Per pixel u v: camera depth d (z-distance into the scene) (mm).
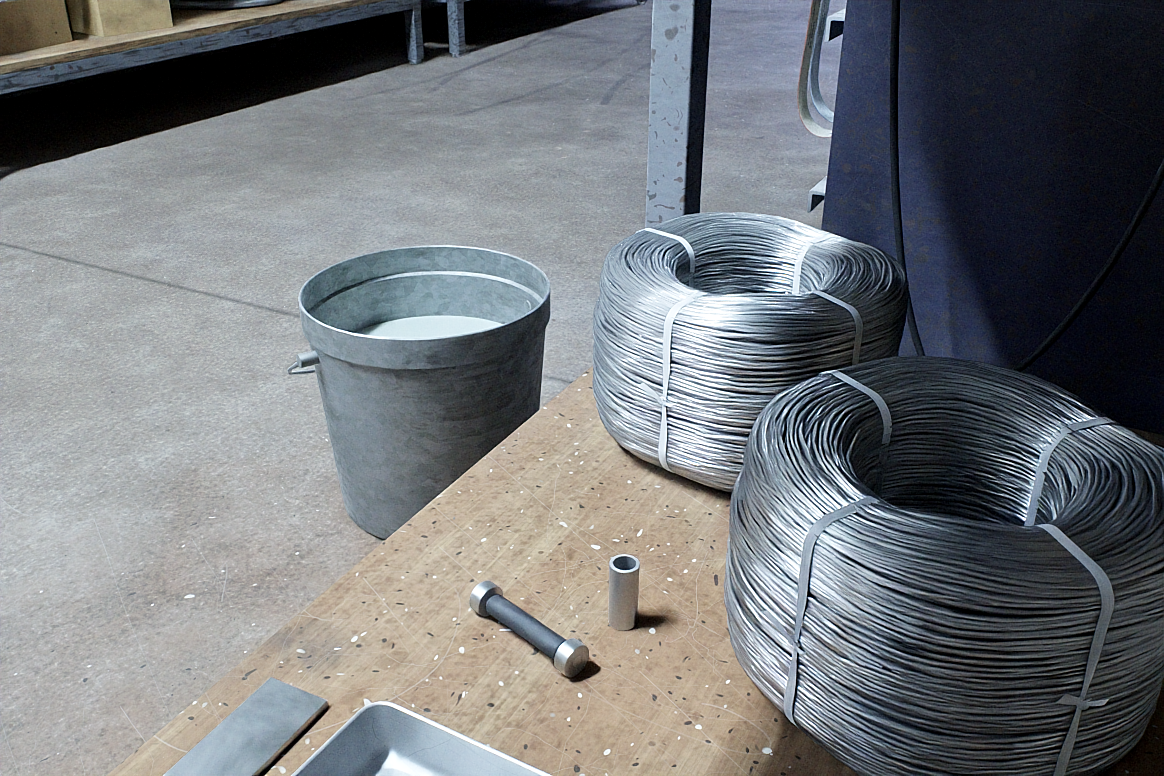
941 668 442
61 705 856
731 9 4375
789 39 3722
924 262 1031
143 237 1857
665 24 861
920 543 445
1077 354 999
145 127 2562
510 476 752
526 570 655
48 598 976
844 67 992
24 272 1706
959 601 426
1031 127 938
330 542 1055
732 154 2360
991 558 435
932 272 1032
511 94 2906
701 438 698
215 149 2383
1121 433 532
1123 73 888
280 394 1335
